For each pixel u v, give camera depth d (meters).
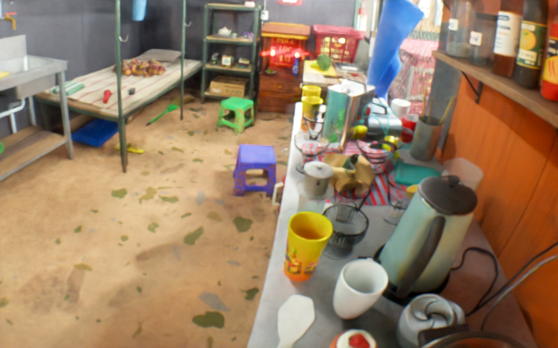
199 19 3.759
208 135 2.747
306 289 0.440
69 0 2.603
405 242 0.396
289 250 0.465
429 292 0.347
